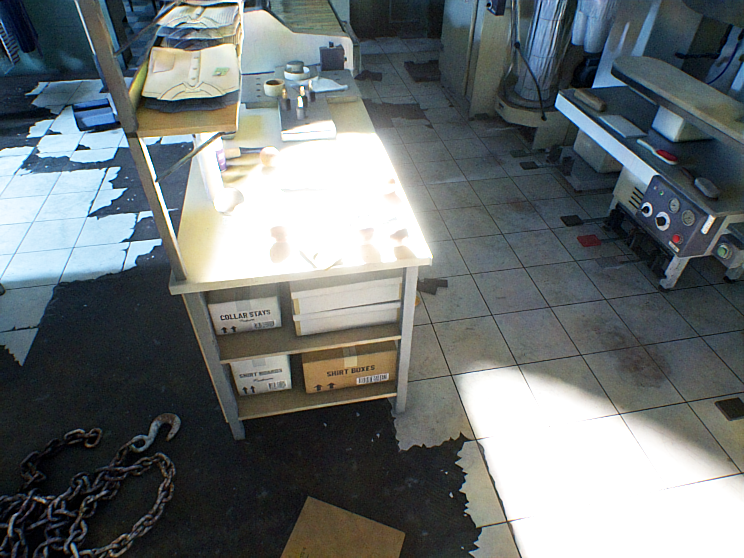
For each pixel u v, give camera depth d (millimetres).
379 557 1659
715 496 1829
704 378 2240
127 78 5060
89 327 2450
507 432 2024
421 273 2776
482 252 2926
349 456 1944
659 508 1795
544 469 1904
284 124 2066
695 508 1795
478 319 2509
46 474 1872
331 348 1898
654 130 2398
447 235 3051
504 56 3917
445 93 4826
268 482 1856
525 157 3834
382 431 2029
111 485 1811
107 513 1764
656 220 2083
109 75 1006
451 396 2154
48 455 1909
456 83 4393
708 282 2742
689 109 2139
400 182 3530
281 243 1526
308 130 2031
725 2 2197
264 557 1660
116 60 1005
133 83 1176
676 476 1887
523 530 1732
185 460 1920
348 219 1609
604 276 2771
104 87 4769
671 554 1677
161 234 1279
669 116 2284
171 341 2380
